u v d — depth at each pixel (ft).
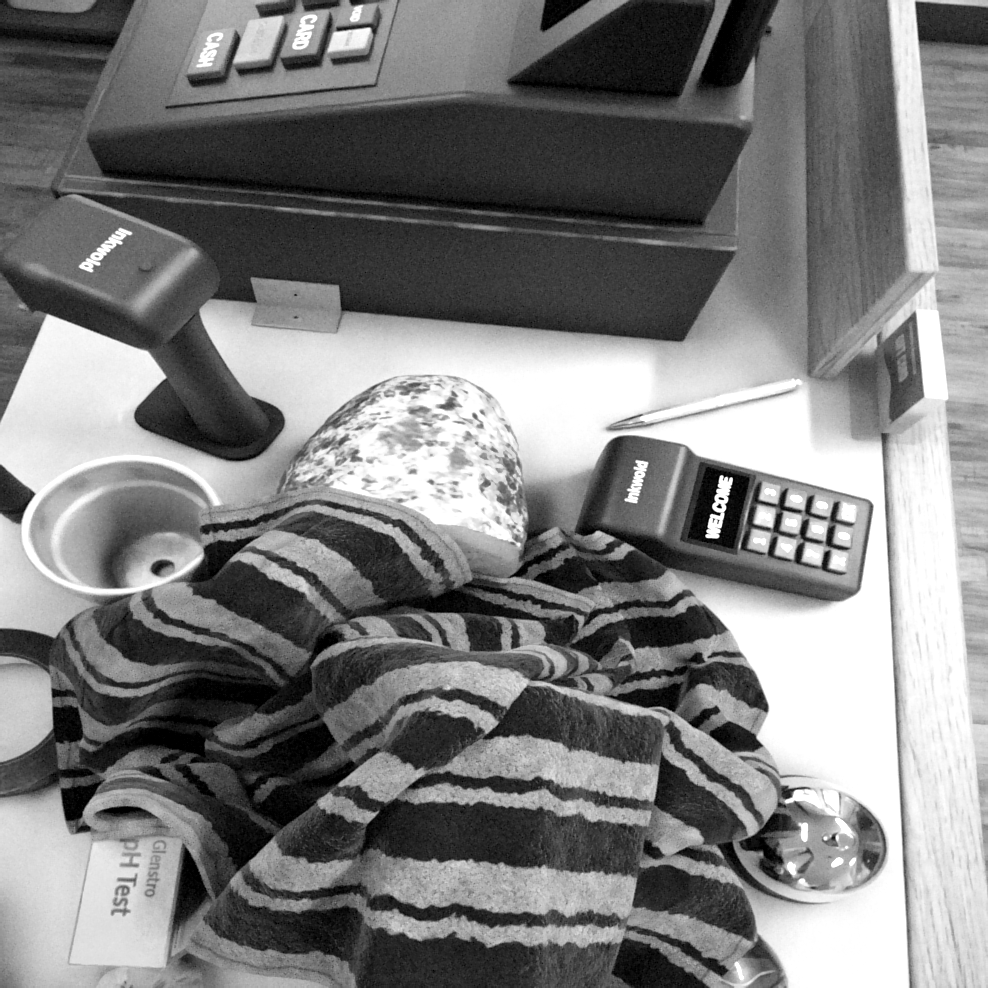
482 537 1.486
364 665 1.236
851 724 1.700
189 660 1.375
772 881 1.496
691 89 1.511
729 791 1.314
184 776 1.481
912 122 1.779
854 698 1.721
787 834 1.477
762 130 2.349
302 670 1.404
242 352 2.038
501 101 1.503
